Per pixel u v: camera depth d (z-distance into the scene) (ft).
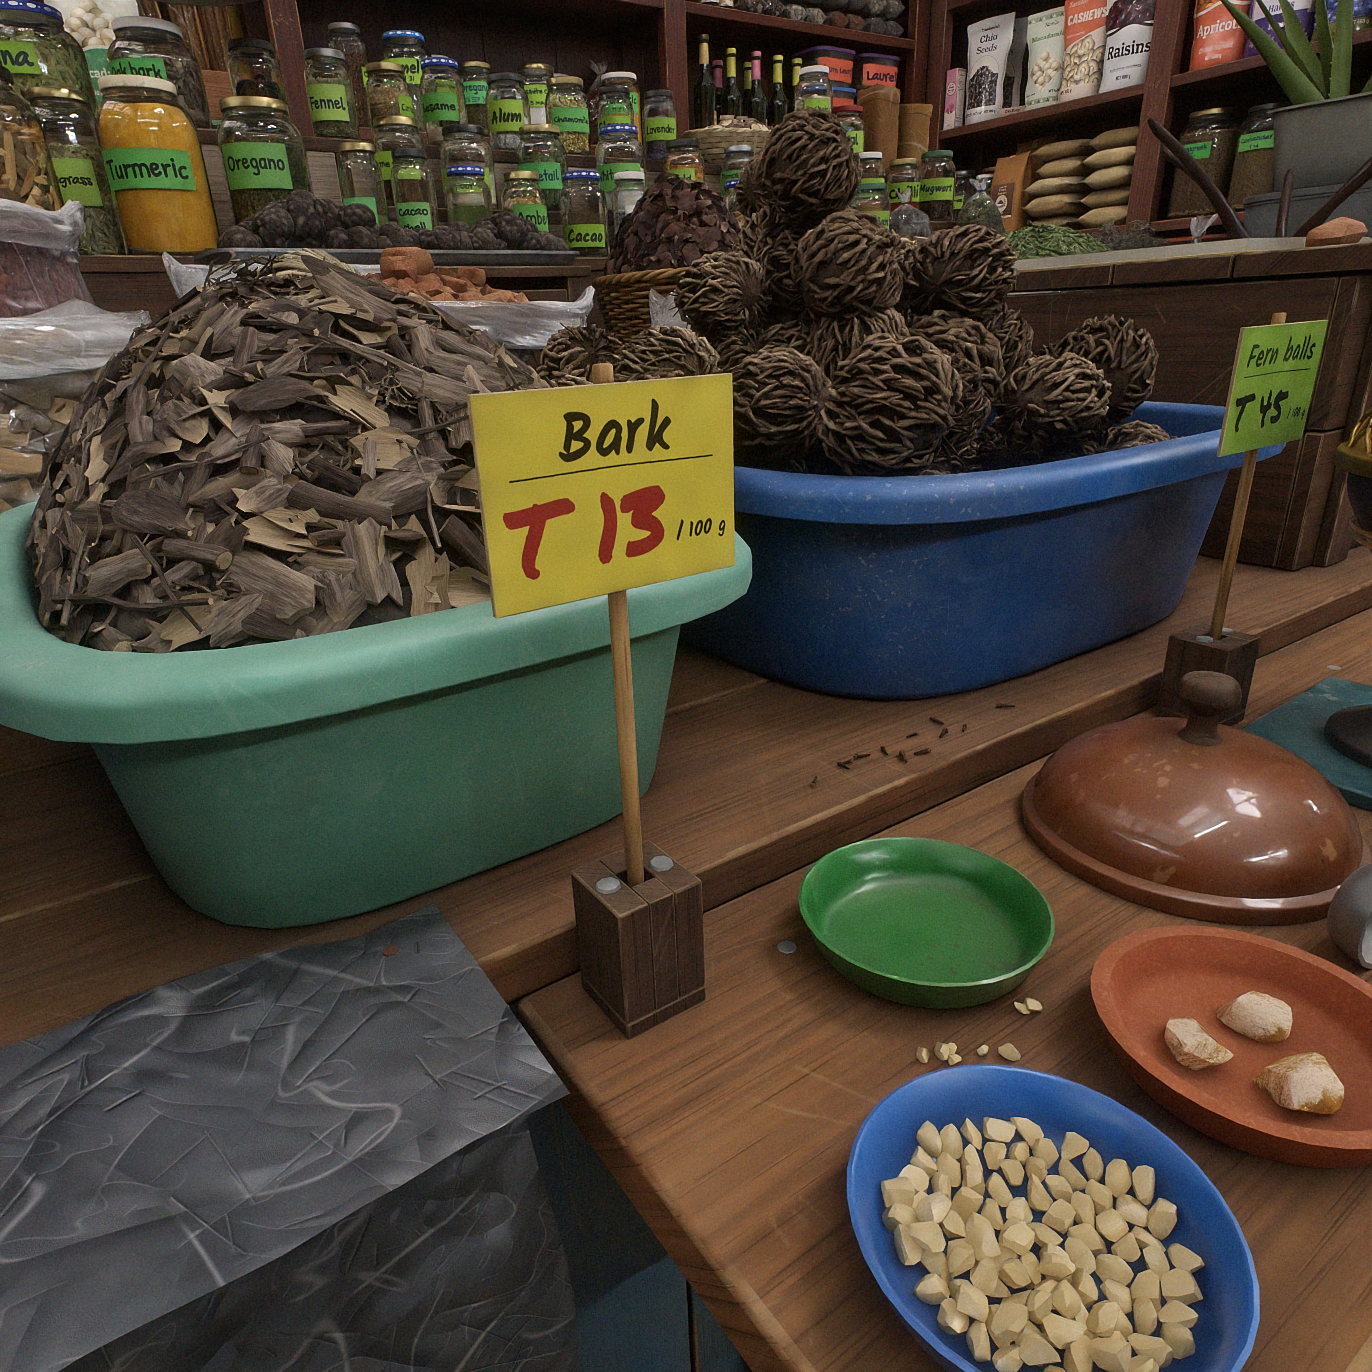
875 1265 0.711
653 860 1.064
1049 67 10.108
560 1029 1.059
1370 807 1.427
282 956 1.081
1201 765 1.272
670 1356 1.537
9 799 1.508
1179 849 1.210
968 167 12.161
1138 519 1.805
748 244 2.174
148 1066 0.928
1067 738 1.694
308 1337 0.910
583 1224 1.316
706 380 0.886
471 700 1.086
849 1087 0.964
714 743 1.598
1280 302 2.300
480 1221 0.973
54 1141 0.845
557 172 5.222
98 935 1.155
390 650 0.922
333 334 1.188
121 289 3.883
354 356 1.187
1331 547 2.431
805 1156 0.888
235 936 1.141
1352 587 2.284
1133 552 1.849
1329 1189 0.839
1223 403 2.462
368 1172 0.809
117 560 0.982
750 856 1.290
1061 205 10.325
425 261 2.752
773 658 1.812
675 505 0.908
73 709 0.852
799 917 1.236
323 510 1.026
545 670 1.129
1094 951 1.150
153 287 3.943
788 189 1.977
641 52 9.978
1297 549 2.401
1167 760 1.293
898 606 1.619
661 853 1.085
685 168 5.714
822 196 1.970
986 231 1.940
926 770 1.478
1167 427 2.288
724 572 1.174
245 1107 0.885
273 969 1.061
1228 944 1.055
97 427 1.209
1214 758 1.281
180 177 4.011
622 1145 0.918
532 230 4.255
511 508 0.809
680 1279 1.491
